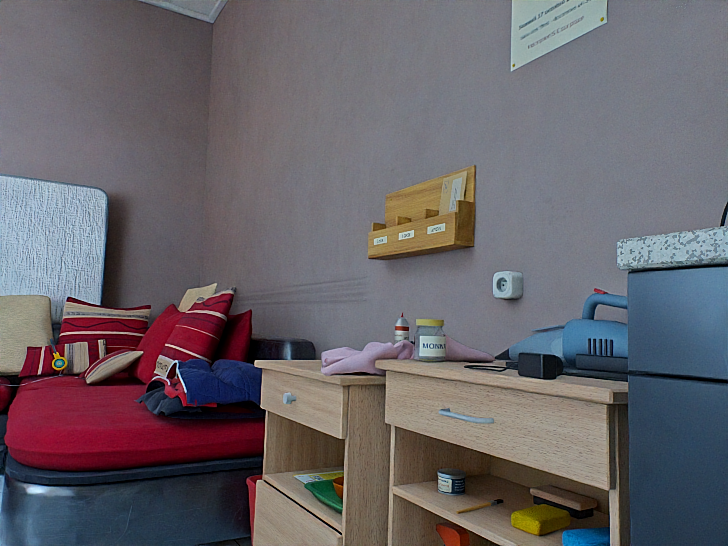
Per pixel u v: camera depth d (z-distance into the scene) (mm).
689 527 656
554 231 1414
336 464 1955
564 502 1205
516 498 1310
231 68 3957
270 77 3267
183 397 1904
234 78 3880
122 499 1803
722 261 629
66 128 3912
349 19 2460
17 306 3353
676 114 1169
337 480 1590
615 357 1052
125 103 4110
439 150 1842
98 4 4060
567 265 1373
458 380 1138
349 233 2326
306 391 1555
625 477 877
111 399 2335
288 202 2909
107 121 4044
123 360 2948
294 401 1618
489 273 1602
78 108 3956
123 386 2767
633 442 720
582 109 1369
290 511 1588
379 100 2193
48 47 3888
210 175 4246
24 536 1757
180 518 1886
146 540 1833
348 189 2360
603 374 1071
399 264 1995
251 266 3326
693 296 668
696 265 670
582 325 1142
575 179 1371
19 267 3562
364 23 2341
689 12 1164
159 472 1864
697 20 1148
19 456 1825
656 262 688
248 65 3633
